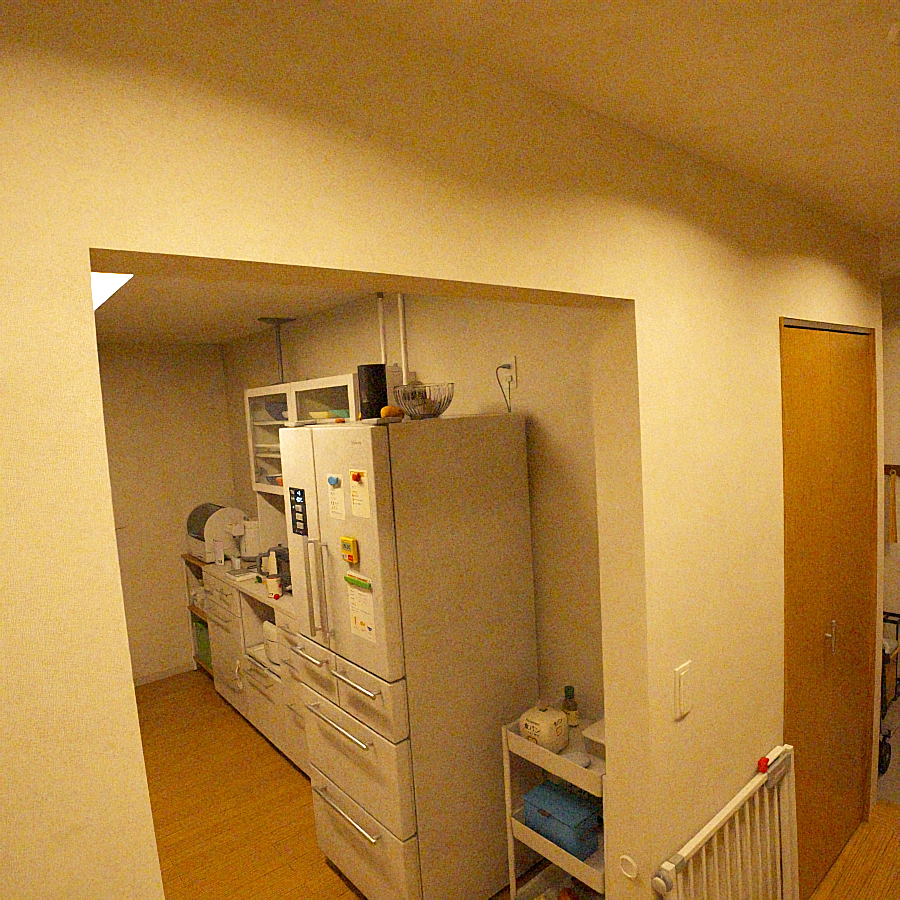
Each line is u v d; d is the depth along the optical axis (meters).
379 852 2.057
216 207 0.722
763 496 1.680
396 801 1.933
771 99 1.149
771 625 1.738
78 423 0.635
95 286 2.061
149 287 2.482
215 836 2.655
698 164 1.432
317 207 0.807
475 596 2.112
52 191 0.613
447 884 2.057
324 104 0.809
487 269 1.003
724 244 1.516
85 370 0.638
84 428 0.639
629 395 1.301
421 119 0.912
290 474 2.286
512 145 1.035
